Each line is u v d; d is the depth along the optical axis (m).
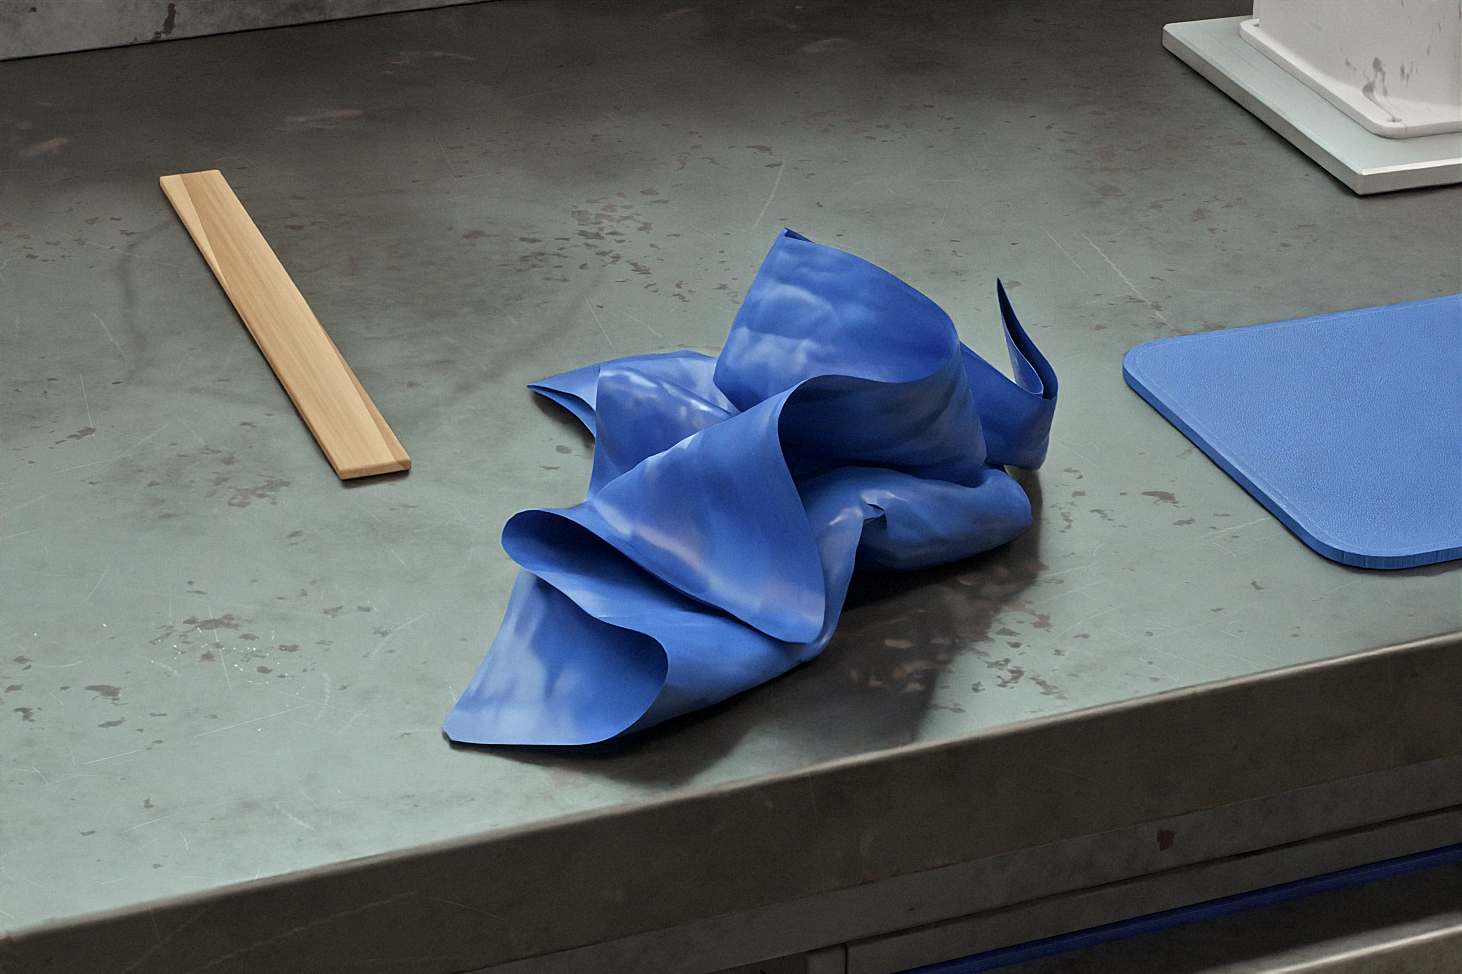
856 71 1.359
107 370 1.101
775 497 0.912
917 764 0.890
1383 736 0.946
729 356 1.003
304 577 0.973
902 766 0.888
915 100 1.329
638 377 0.999
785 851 0.885
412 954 0.855
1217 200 1.233
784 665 0.911
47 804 0.863
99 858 0.840
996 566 0.978
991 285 1.163
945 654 0.932
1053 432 1.058
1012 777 0.903
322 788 0.869
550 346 1.118
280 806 0.862
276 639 0.940
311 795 0.866
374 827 0.853
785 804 0.879
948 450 0.943
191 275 1.172
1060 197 1.236
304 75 1.356
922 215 1.221
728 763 0.880
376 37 1.398
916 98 1.331
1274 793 0.940
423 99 1.331
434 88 1.342
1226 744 0.926
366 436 1.045
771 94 1.335
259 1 1.400
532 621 0.928
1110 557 0.983
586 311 1.144
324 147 1.284
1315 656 0.930
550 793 0.867
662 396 0.994
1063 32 1.402
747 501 0.922
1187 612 0.953
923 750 0.889
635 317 1.139
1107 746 0.911
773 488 0.911
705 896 0.882
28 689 0.915
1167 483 1.026
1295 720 0.931
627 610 0.908
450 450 1.047
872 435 0.926
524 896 0.861
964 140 1.289
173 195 1.227
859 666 0.926
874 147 1.282
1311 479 1.017
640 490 0.954
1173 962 0.991
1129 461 1.040
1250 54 1.343
